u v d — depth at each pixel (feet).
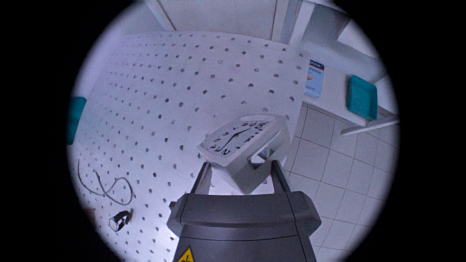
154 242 0.848
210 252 0.170
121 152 1.027
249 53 0.996
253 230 0.206
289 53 0.950
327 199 2.863
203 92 1.000
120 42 1.383
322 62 2.564
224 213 0.236
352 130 2.568
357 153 2.909
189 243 0.183
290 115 0.872
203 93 1.000
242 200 0.264
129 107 1.093
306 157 3.140
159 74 1.096
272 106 0.899
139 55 1.225
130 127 1.051
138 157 0.987
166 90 1.048
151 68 1.132
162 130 0.989
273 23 2.191
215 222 0.218
